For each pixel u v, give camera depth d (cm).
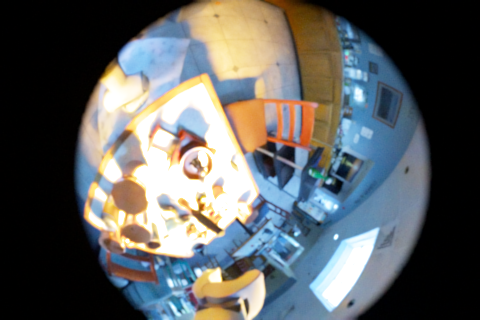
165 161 27.3
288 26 62.5
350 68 76.3
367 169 197.9
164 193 30.7
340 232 293.4
